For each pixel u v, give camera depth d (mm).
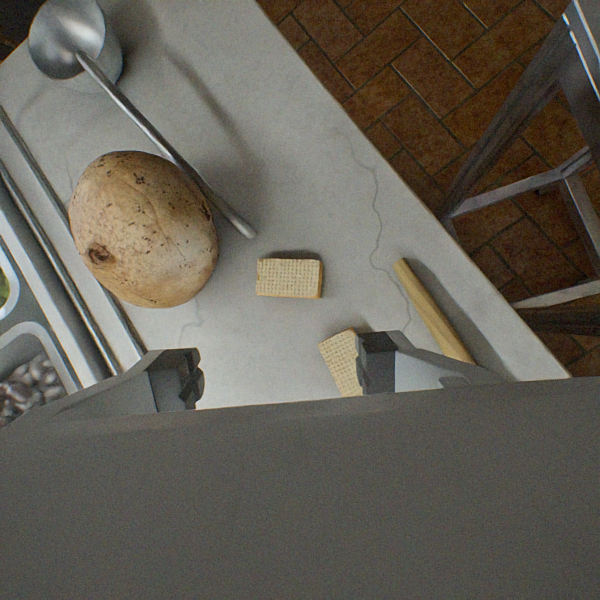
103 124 285
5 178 292
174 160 212
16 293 297
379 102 1145
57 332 254
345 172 236
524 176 1028
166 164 184
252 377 239
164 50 277
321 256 235
